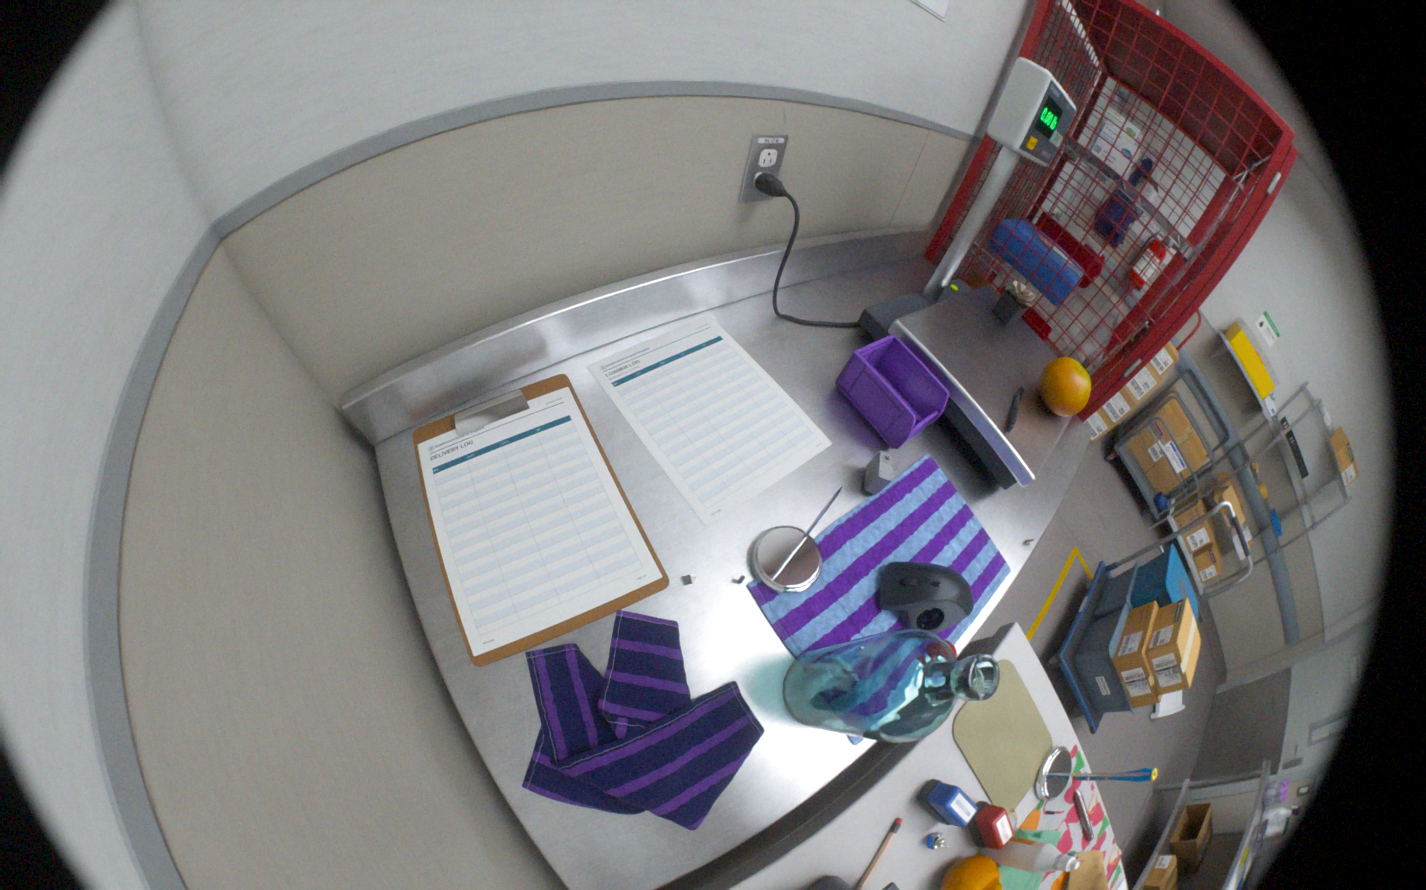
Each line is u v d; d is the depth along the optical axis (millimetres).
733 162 476
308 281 300
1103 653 867
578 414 517
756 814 309
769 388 570
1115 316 897
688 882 292
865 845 271
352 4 115
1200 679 952
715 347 601
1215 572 1009
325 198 249
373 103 208
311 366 374
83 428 53
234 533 172
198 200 148
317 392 392
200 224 158
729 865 297
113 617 51
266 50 98
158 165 81
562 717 346
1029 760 299
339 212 271
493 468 470
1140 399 1410
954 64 406
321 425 379
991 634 1242
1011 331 618
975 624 418
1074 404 459
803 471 509
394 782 203
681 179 467
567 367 561
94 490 58
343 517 359
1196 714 821
